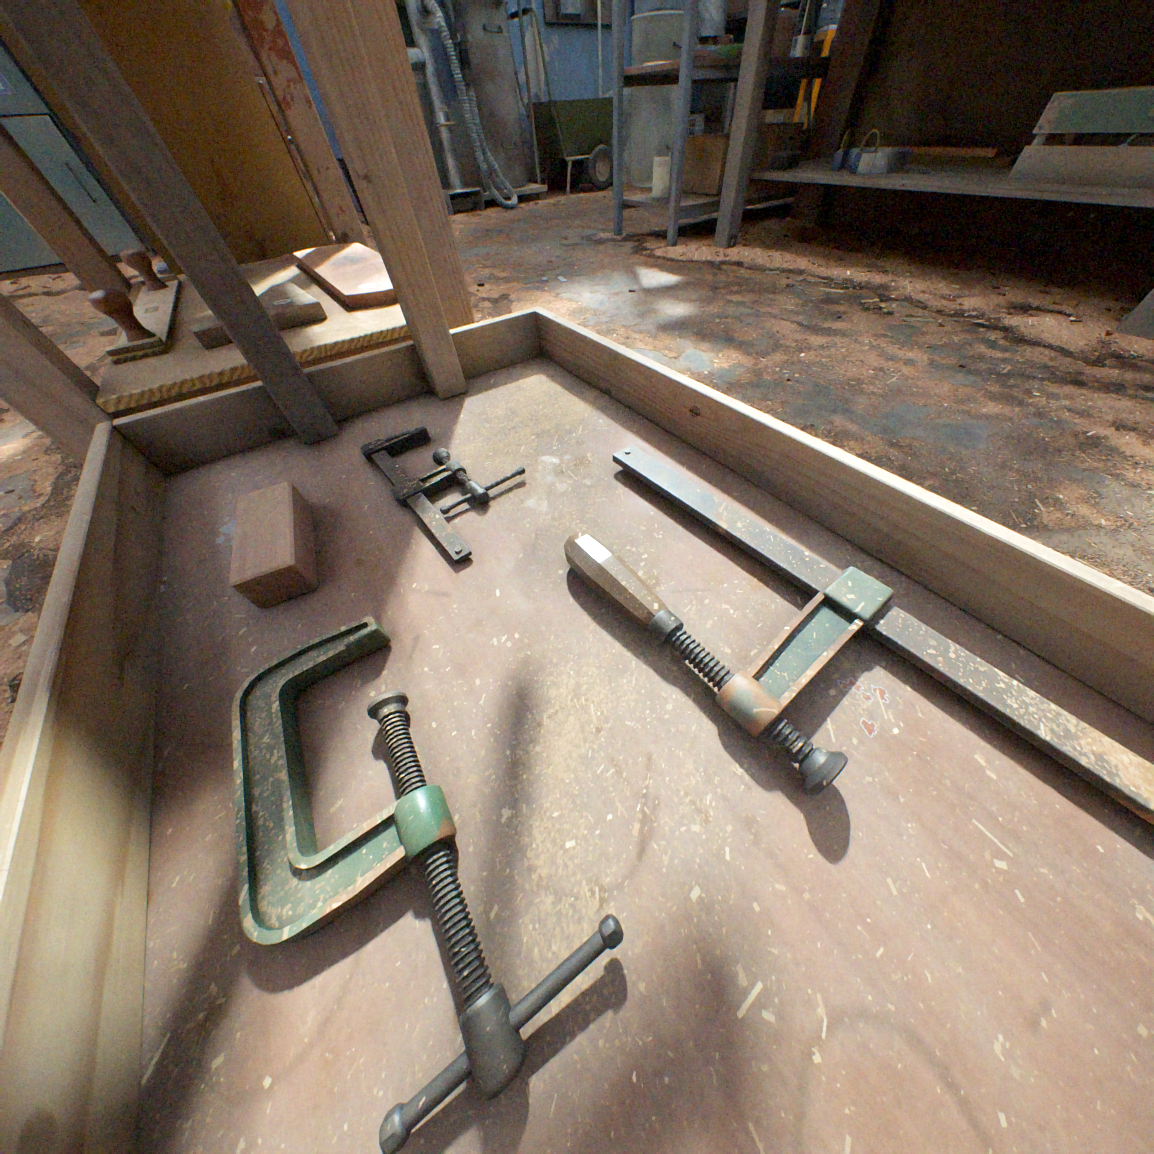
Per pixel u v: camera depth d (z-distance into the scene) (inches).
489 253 72.68
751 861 7.48
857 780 8.28
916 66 57.15
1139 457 26.01
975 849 7.45
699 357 39.14
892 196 65.56
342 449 17.60
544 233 82.55
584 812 8.11
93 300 23.09
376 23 18.30
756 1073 5.85
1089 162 38.73
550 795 8.34
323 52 11.83
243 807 7.91
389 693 9.06
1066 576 8.73
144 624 11.14
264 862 7.42
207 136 36.08
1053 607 9.18
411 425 18.73
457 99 105.41
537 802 8.27
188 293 33.42
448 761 8.87
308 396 16.80
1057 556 8.95
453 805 8.30
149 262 32.39
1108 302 42.59
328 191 38.65
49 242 31.65
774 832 7.76
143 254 31.97
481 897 7.30
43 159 66.72
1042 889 7.04
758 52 49.27
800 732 8.95
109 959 6.47
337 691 10.08
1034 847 7.43
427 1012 6.39
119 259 77.55
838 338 40.73
